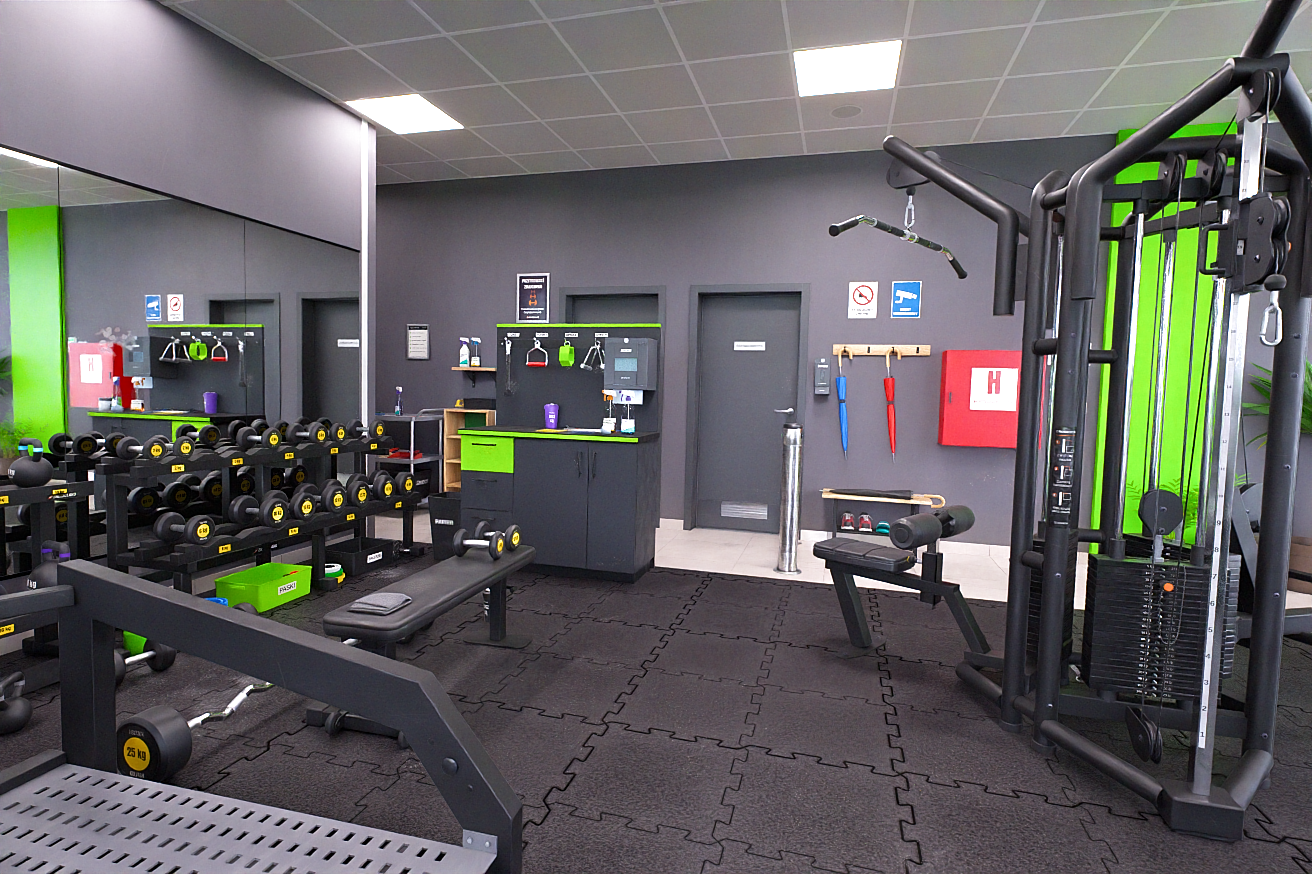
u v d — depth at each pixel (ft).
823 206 17.466
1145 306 15.456
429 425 21.075
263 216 13.326
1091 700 7.401
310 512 12.271
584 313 20.001
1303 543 14.848
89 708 5.893
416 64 13.125
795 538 14.648
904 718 8.227
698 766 7.062
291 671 5.344
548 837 5.891
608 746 7.410
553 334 15.182
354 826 5.230
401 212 20.967
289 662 5.344
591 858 5.643
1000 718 8.085
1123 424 7.240
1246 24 11.002
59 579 5.900
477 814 4.999
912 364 17.060
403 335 21.172
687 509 18.854
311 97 14.379
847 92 13.831
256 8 11.285
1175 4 10.483
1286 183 6.696
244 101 12.802
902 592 13.479
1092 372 15.962
